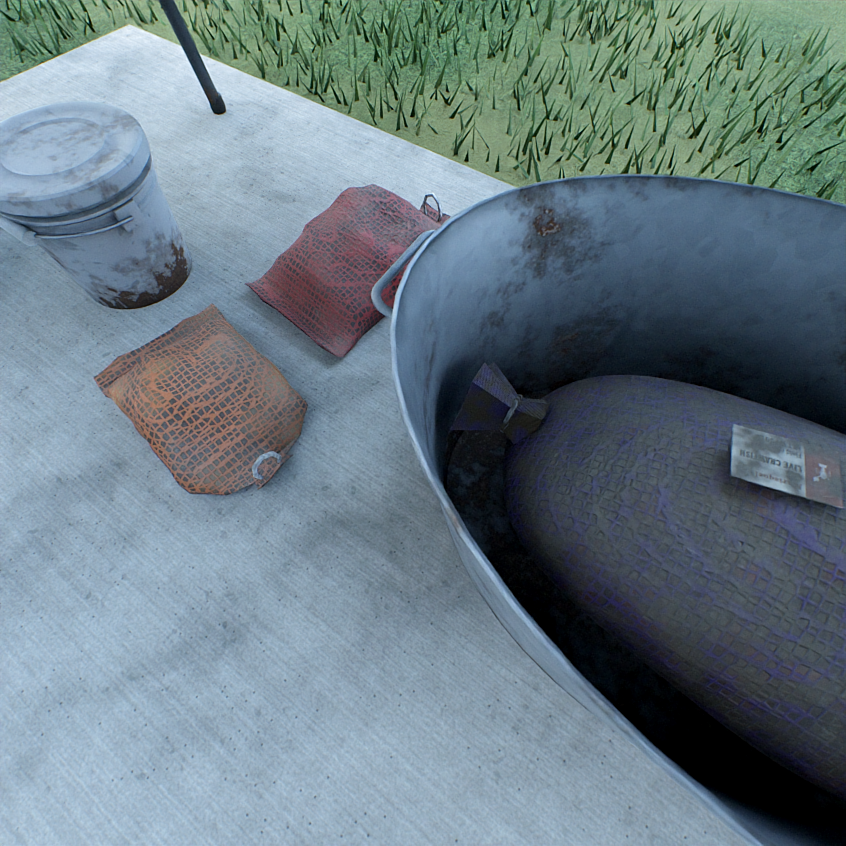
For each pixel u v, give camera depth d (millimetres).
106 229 544
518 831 394
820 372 469
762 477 314
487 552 503
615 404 410
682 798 406
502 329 489
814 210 380
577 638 463
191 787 406
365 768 414
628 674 449
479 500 532
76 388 604
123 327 654
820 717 296
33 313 665
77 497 533
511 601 222
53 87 963
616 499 337
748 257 423
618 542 326
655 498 329
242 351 549
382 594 485
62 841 388
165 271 654
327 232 636
